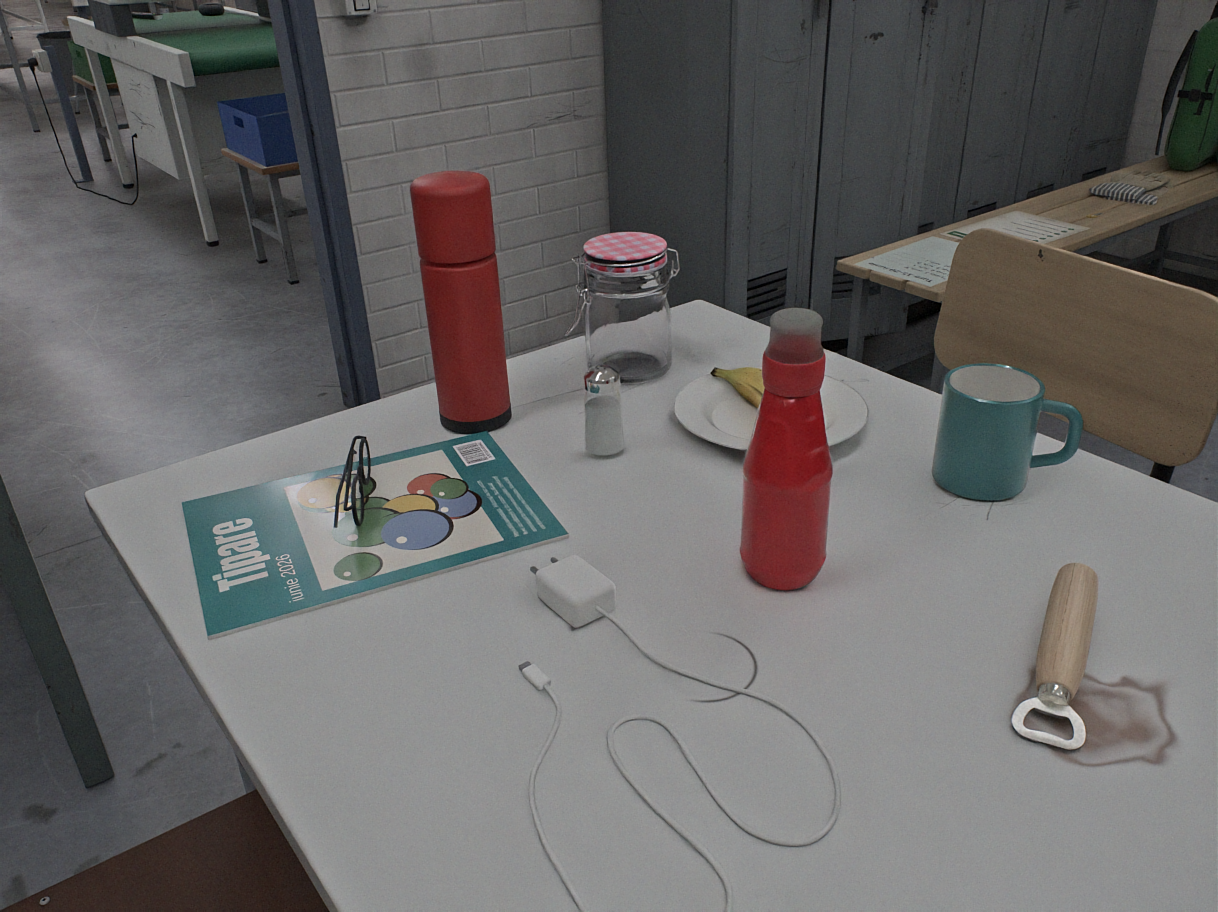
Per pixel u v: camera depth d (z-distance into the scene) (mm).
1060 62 3064
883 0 2442
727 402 1049
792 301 2737
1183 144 2898
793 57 2410
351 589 788
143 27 4408
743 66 2328
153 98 4118
